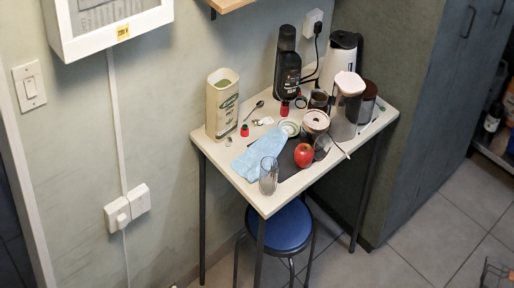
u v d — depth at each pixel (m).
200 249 2.199
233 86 1.756
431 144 2.392
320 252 2.520
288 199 1.685
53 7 1.186
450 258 2.562
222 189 2.196
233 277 2.144
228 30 1.786
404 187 2.381
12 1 1.204
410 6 1.895
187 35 1.656
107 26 1.297
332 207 2.646
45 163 1.473
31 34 1.273
